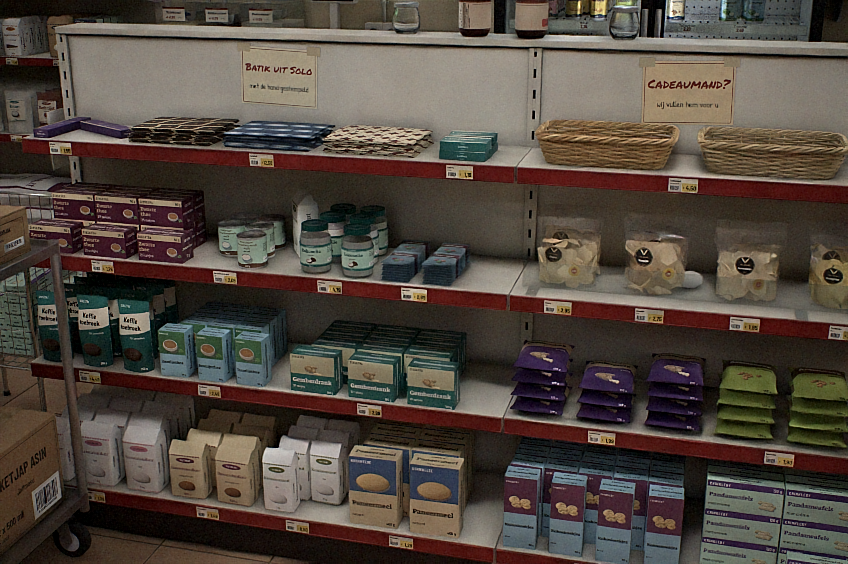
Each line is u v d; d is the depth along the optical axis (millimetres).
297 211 2662
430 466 2554
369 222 2606
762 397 2366
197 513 2758
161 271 2664
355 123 2710
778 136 2420
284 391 2652
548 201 2641
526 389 2508
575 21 4070
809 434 2363
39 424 2612
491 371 2768
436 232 2745
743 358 2635
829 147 2385
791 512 2393
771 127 2447
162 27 2814
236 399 2689
